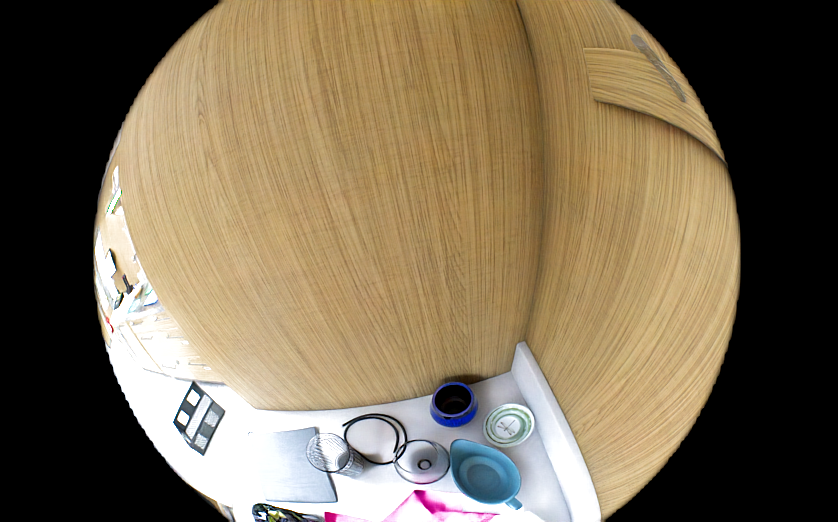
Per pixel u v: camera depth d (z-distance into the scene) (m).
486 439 0.357
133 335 0.981
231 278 0.273
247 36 0.126
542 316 0.358
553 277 0.310
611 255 0.189
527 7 0.139
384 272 0.308
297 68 0.171
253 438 0.371
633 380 0.152
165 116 0.133
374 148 0.233
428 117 0.224
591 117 0.160
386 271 0.308
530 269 0.348
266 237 0.257
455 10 0.158
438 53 0.188
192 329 0.303
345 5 0.139
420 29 0.170
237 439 1.046
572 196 0.232
